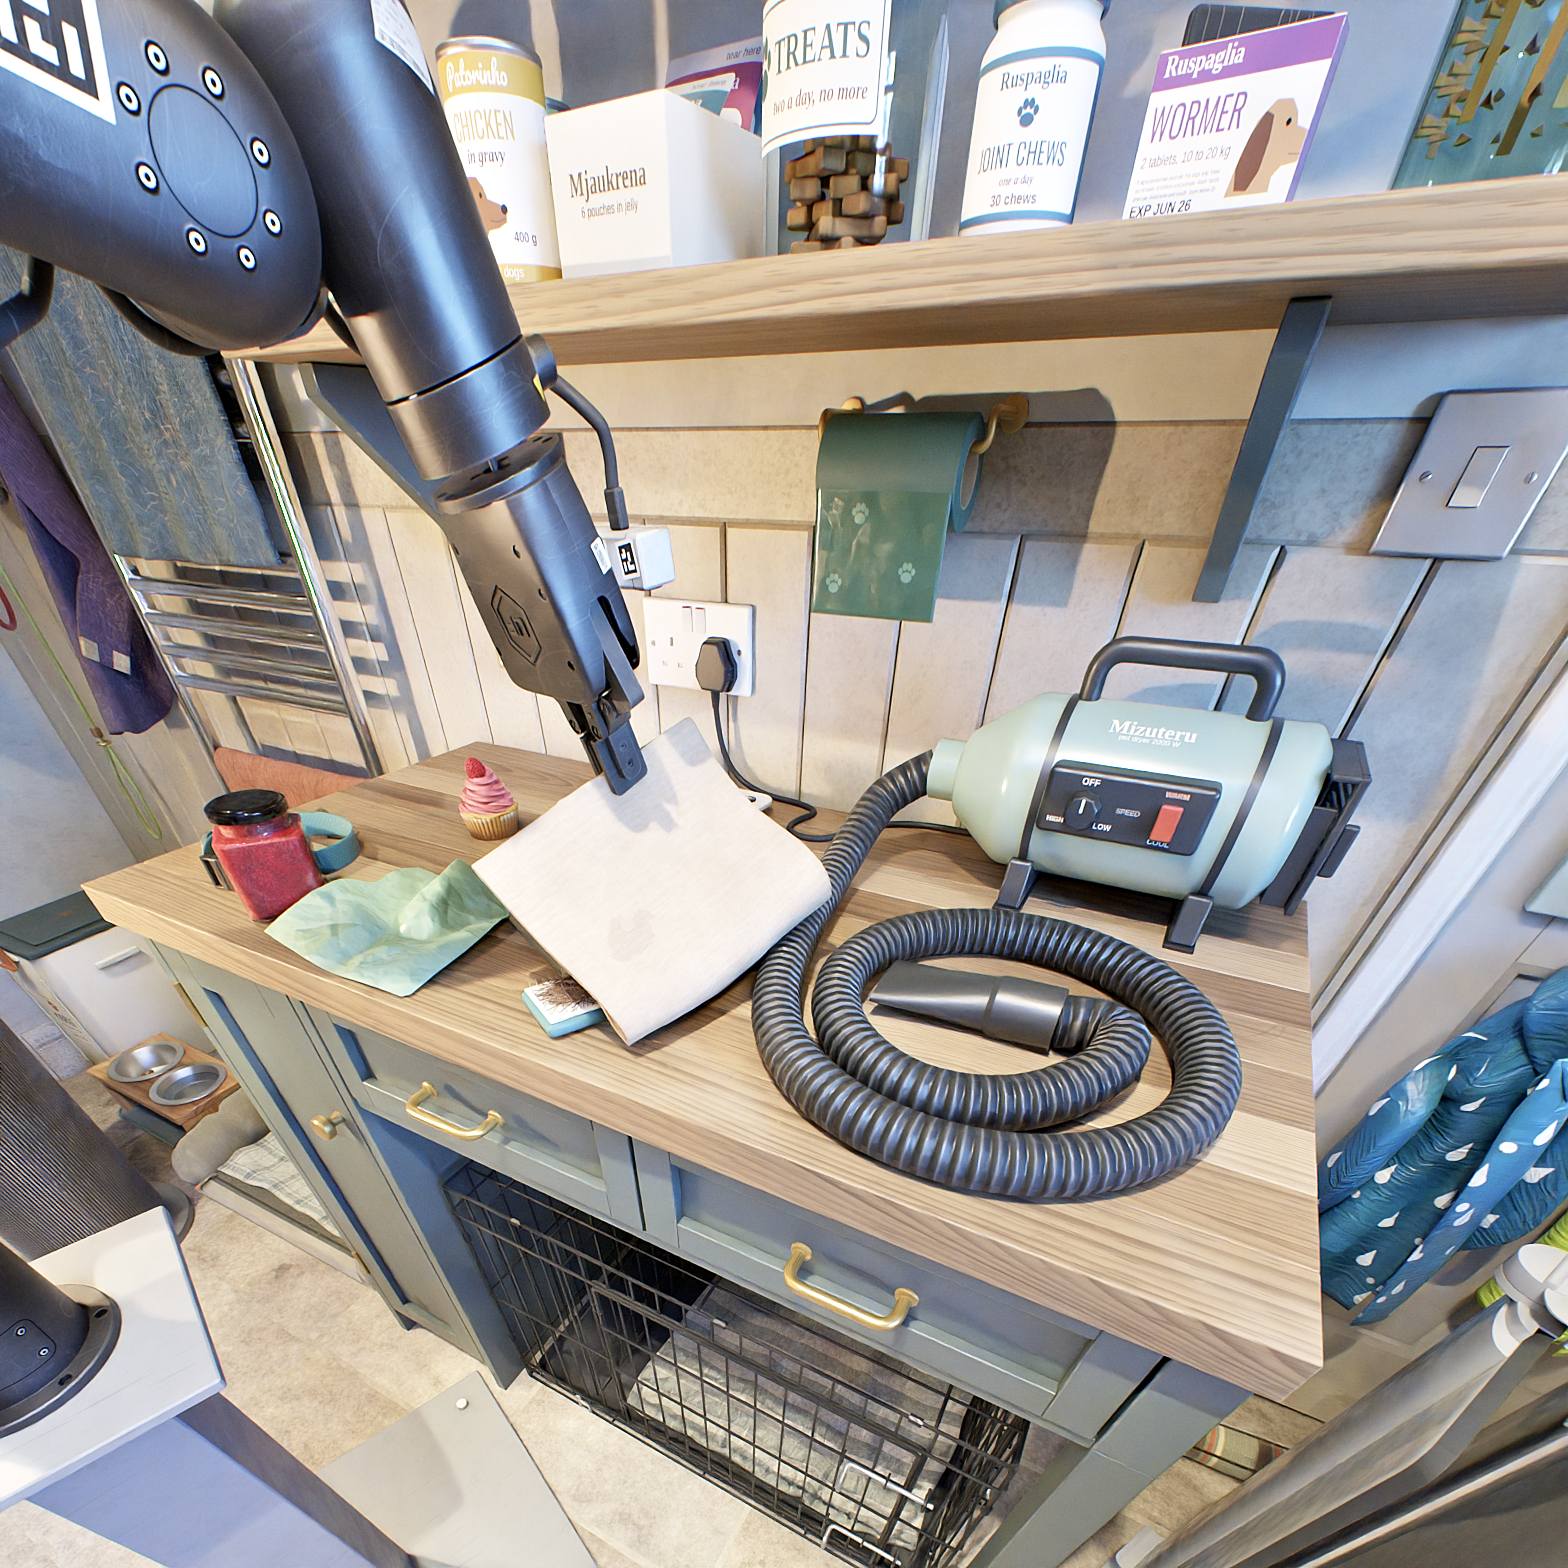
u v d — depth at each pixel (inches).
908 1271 19.88
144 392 33.44
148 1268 22.54
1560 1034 27.15
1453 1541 23.25
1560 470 18.87
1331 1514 16.76
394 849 30.86
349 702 40.22
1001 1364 20.08
